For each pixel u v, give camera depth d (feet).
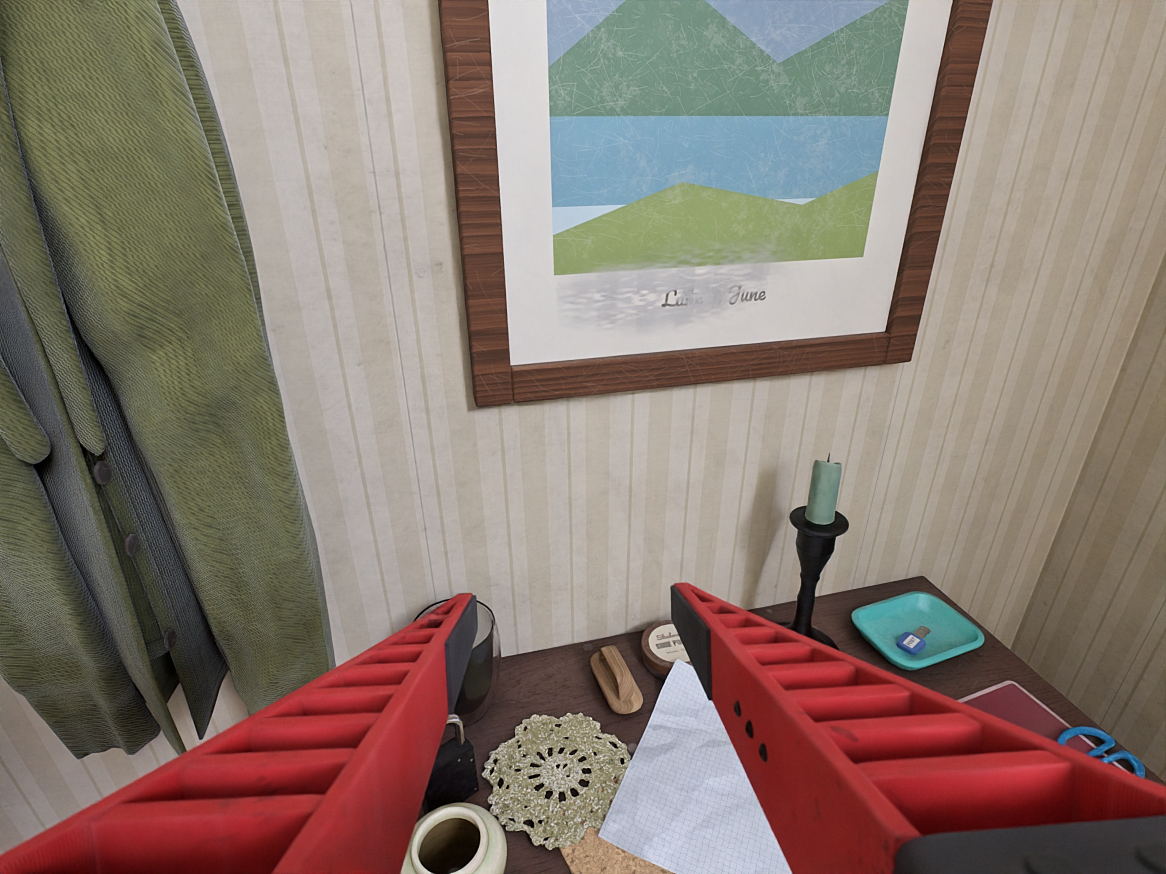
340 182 1.570
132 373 1.157
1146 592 2.543
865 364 2.124
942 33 1.738
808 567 2.166
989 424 2.492
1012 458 2.610
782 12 1.614
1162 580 2.478
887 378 2.264
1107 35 1.902
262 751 0.300
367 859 0.252
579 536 2.229
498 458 2.016
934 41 1.742
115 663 1.548
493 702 2.179
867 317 2.084
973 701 2.147
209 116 1.398
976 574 2.887
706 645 0.437
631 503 2.223
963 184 2.002
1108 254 2.271
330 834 0.216
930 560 2.762
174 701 2.110
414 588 2.152
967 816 0.236
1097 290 2.332
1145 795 0.214
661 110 1.646
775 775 0.309
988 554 2.846
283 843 0.227
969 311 2.226
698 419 2.140
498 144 1.586
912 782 0.234
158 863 0.226
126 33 0.915
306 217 1.585
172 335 1.147
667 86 1.624
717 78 1.646
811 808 0.263
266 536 1.391
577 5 1.497
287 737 0.300
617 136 1.647
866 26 1.680
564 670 2.307
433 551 2.106
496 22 1.471
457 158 1.547
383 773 0.279
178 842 0.226
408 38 1.475
